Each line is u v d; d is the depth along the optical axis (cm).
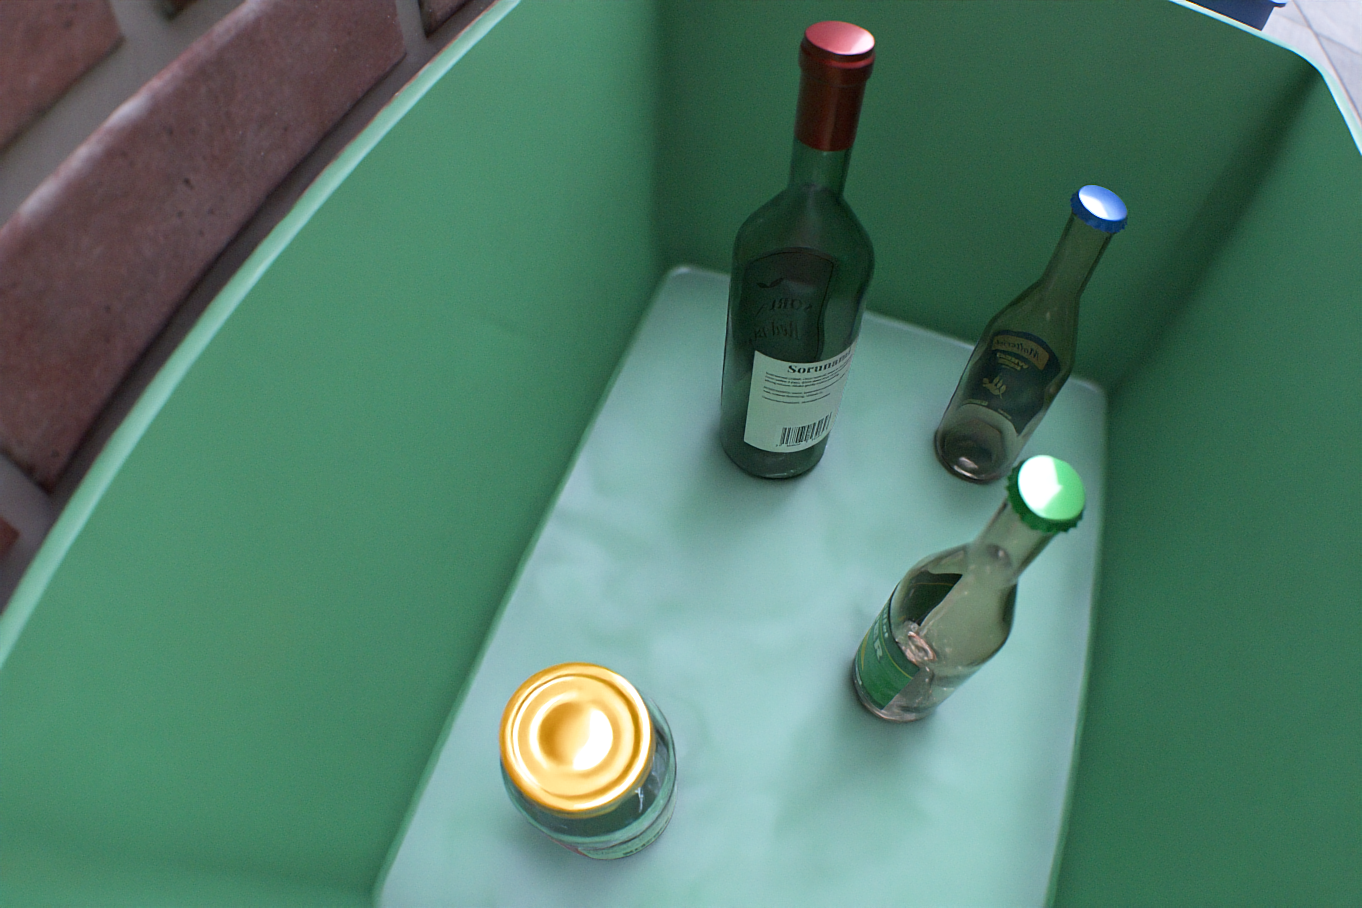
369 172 24.7
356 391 27.9
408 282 29.2
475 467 39.8
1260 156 37.5
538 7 31.3
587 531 51.2
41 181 15.1
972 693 45.8
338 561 29.7
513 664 46.6
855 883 40.2
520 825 41.7
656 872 40.5
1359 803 19.3
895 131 47.3
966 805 42.3
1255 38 32.9
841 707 45.5
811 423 47.4
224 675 24.0
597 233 46.7
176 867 22.6
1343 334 27.6
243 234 23.1
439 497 36.8
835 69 29.1
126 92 16.6
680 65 48.1
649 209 54.7
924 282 56.7
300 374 24.5
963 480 53.5
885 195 51.6
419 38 28.3
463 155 30.0
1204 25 33.7
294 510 26.1
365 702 34.4
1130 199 44.5
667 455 54.3
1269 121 35.9
